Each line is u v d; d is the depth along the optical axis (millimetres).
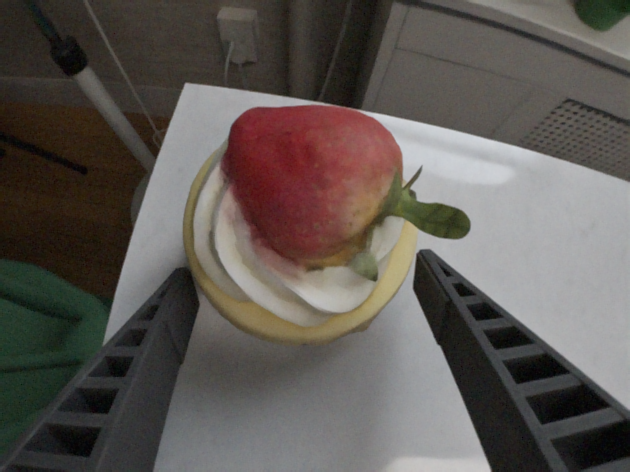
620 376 132
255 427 123
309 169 77
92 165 1041
